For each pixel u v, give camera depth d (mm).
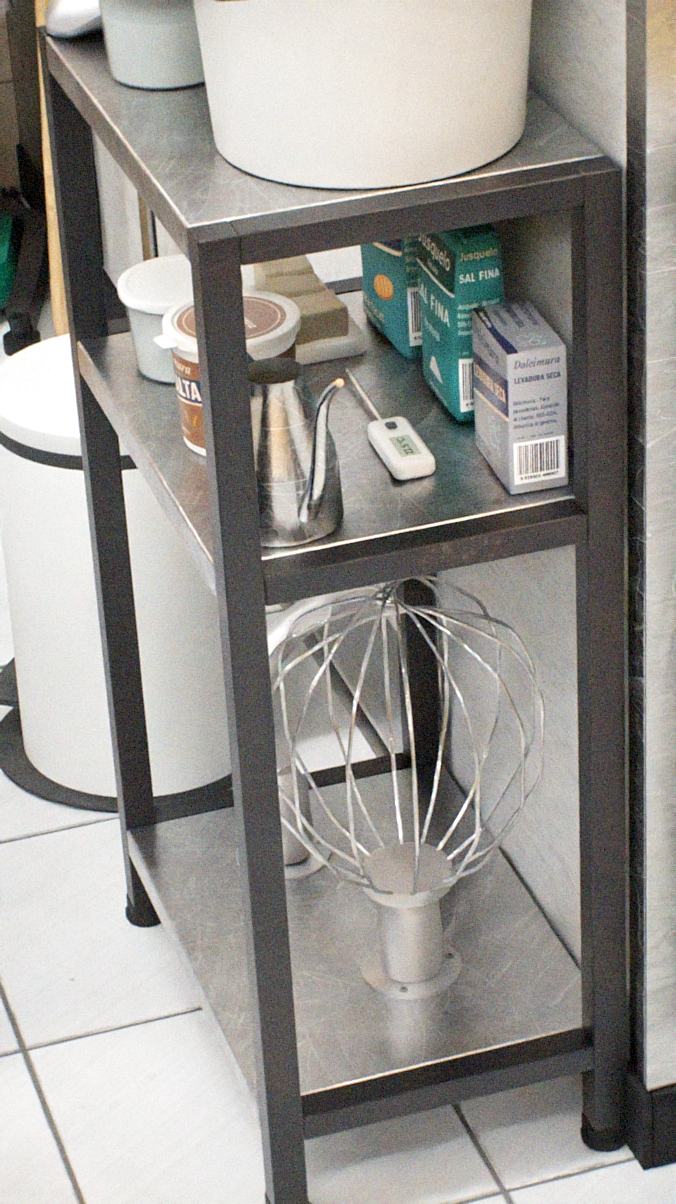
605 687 2399
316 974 2678
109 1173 2637
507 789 2617
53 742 3125
